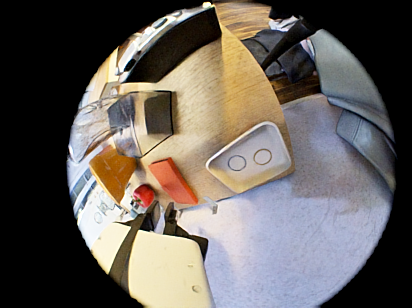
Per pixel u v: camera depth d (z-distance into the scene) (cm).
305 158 21.2
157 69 5.1
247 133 11.8
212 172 16.2
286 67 29.8
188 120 12.7
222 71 8.3
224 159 16.4
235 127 13.5
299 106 51.3
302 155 22.5
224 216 22.4
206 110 11.9
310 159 19.9
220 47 5.6
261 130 13.1
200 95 10.4
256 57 30.0
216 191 22.7
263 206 19.2
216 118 12.7
